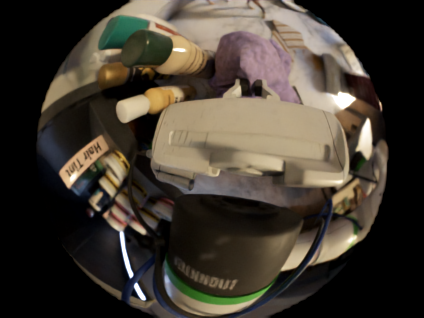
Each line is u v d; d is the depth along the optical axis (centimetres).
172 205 20.2
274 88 16.5
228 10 7.8
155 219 21.2
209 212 5.2
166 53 6.1
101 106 14.7
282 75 11.8
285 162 6.2
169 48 5.9
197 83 23.9
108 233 30.6
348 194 38.3
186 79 23.8
